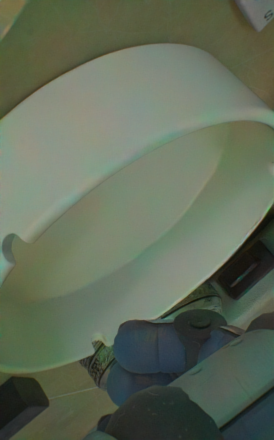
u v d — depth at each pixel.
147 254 0.258
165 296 0.251
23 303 0.228
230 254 0.243
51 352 0.222
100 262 0.242
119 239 0.236
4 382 0.299
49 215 0.138
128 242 0.244
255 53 0.203
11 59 0.141
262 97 0.231
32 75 0.149
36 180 0.142
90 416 0.469
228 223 0.242
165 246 0.256
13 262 0.145
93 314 0.244
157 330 0.123
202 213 0.249
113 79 0.151
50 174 0.141
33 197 0.141
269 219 0.355
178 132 0.143
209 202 0.246
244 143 0.217
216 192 0.242
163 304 0.250
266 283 0.339
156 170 0.211
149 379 0.131
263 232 0.346
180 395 0.079
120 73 0.153
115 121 0.143
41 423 0.399
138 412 0.077
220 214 0.243
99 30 0.151
